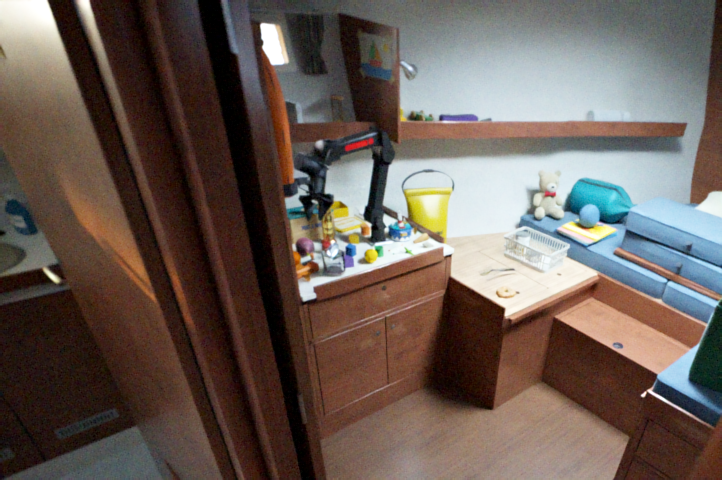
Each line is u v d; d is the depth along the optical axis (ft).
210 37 2.313
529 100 8.986
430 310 8.045
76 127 2.488
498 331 7.773
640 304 8.588
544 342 8.801
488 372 8.366
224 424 3.345
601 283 8.943
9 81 2.980
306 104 7.454
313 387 7.109
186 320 2.888
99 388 6.530
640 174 10.680
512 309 7.682
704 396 6.015
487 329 7.928
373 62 7.098
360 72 7.366
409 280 7.385
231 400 3.231
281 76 7.167
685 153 10.880
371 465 7.505
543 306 8.014
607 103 9.607
